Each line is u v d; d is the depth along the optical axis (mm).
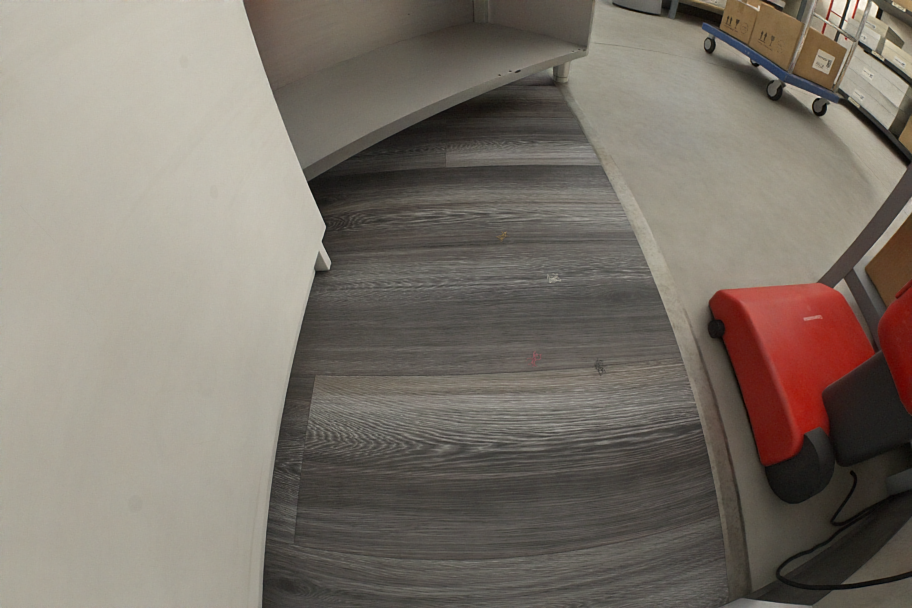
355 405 417
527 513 333
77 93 98
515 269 534
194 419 203
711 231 570
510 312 489
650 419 383
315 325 490
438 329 478
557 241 565
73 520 81
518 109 855
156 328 177
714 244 550
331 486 356
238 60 248
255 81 283
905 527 121
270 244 336
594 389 414
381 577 294
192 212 216
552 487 348
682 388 402
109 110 124
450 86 678
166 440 171
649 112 862
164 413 174
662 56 1249
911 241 258
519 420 398
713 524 292
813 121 996
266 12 621
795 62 852
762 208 612
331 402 420
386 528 328
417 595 282
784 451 277
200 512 184
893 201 269
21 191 75
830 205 630
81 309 118
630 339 452
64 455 90
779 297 392
